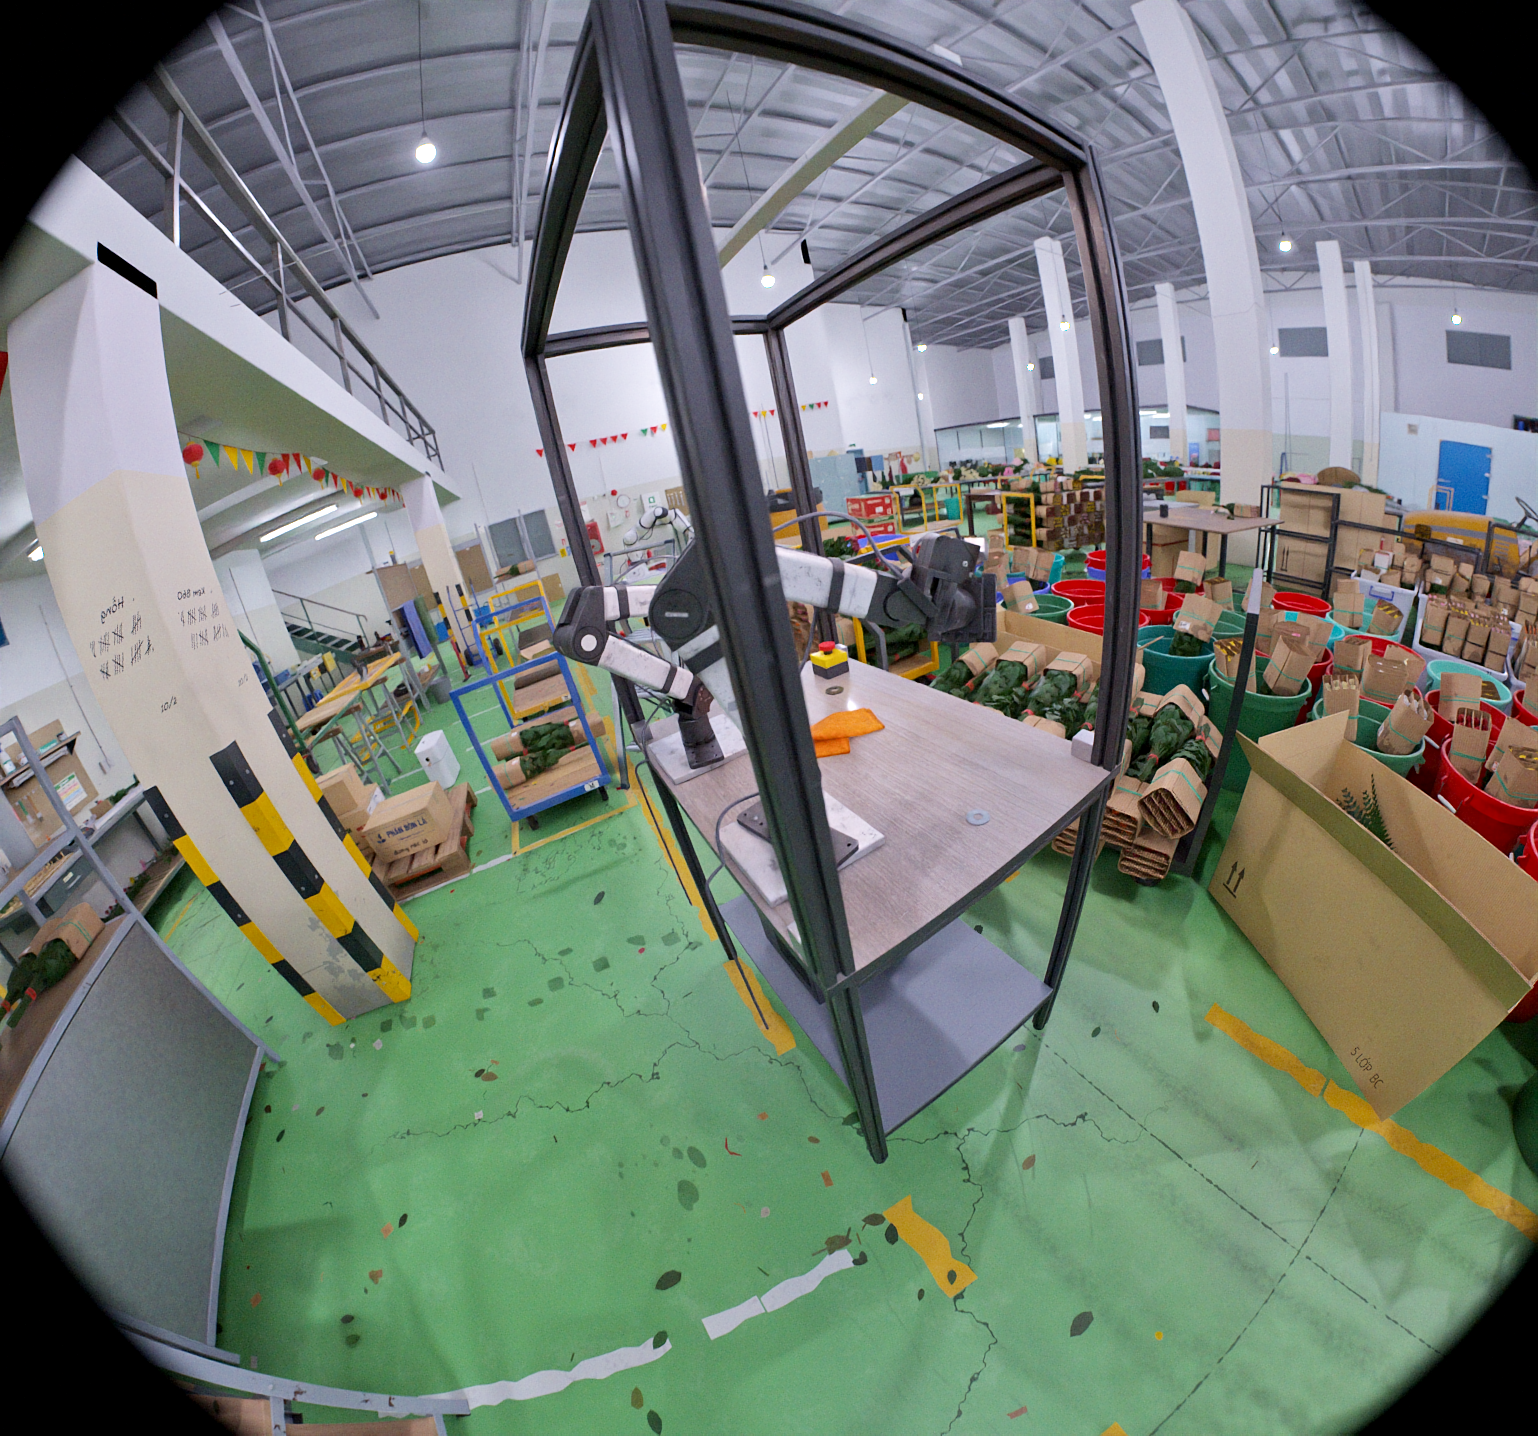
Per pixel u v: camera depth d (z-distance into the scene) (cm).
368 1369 34.1
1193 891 134.6
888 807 76.4
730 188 738.3
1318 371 1048.5
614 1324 58.6
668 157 19.6
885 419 1742.4
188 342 84.6
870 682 119.1
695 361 24.9
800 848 40.8
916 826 71.2
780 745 36.6
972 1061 90.8
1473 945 37.6
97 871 67.6
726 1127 103.7
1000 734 88.4
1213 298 335.0
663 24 14.0
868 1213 79.8
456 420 802.0
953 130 589.6
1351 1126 54.8
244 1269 42.8
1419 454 658.2
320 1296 46.4
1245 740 100.2
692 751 98.7
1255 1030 88.2
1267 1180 56.1
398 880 197.5
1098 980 119.3
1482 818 69.1
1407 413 827.3
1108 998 113.4
